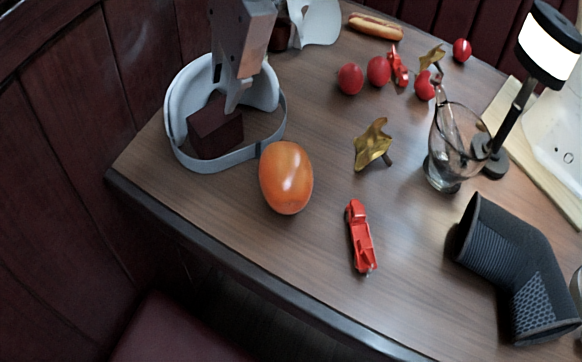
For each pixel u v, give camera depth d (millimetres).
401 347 345
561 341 343
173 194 438
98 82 381
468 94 646
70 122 354
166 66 512
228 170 470
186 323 620
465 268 408
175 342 594
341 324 358
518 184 509
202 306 1041
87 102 373
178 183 449
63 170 370
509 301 352
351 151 512
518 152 543
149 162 466
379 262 407
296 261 400
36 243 342
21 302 329
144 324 605
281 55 647
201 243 401
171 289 785
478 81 685
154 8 434
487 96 654
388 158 492
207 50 615
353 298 377
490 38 1056
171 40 500
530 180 518
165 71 514
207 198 440
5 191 278
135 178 447
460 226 439
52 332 400
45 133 320
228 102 391
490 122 583
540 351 337
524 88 419
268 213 435
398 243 425
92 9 329
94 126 398
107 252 501
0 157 262
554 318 299
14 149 279
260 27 287
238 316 1082
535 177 509
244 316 1084
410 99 607
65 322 429
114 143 449
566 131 483
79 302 454
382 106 584
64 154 358
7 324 306
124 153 472
